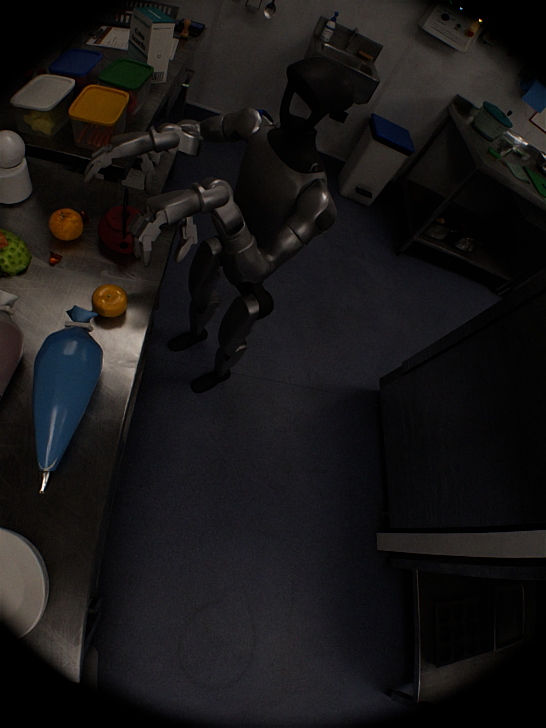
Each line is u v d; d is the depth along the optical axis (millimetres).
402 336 2234
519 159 2236
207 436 1507
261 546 1388
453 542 1165
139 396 1475
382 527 1613
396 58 1989
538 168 2357
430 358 1517
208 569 1280
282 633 1263
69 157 795
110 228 673
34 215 682
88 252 693
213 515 1376
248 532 1395
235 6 1764
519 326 1107
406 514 1430
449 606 1292
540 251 2547
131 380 615
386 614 1432
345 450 1723
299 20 1832
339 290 2206
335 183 2735
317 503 1553
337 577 1436
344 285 2243
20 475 487
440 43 1858
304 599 1350
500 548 986
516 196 2255
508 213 2915
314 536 1483
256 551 1373
